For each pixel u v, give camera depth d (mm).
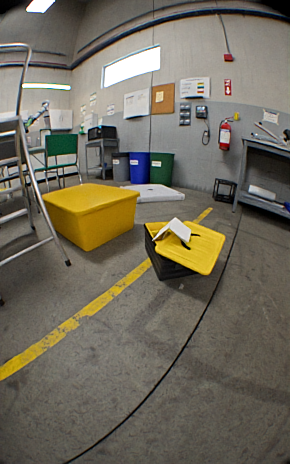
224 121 1508
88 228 774
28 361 308
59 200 842
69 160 3621
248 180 1766
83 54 1956
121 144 2813
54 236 666
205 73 1270
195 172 2221
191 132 1945
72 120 3349
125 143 2747
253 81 960
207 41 832
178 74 1488
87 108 2858
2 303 462
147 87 1877
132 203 983
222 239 687
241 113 1362
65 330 441
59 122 3057
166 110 1960
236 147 1662
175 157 2305
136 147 2648
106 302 566
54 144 1237
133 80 1924
